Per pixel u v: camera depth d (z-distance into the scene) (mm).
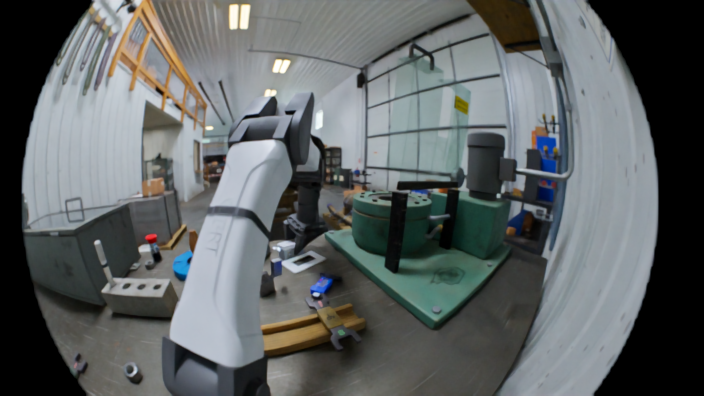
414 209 462
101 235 187
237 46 4579
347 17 3701
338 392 157
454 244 525
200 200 5246
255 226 141
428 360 195
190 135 5291
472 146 483
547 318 164
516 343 162
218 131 20121
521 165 2605
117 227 263
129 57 923
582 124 125
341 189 8062
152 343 141
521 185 2655
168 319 209
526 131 2356
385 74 5839
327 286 383
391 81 5643
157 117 3236
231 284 104
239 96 9769
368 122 7163
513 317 223
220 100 9826
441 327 258
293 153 197
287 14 3409
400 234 389
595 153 90
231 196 138
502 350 163
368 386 165
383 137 6475
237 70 6403
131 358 84
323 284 391
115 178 1423
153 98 2254
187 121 4768
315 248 598
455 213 491
